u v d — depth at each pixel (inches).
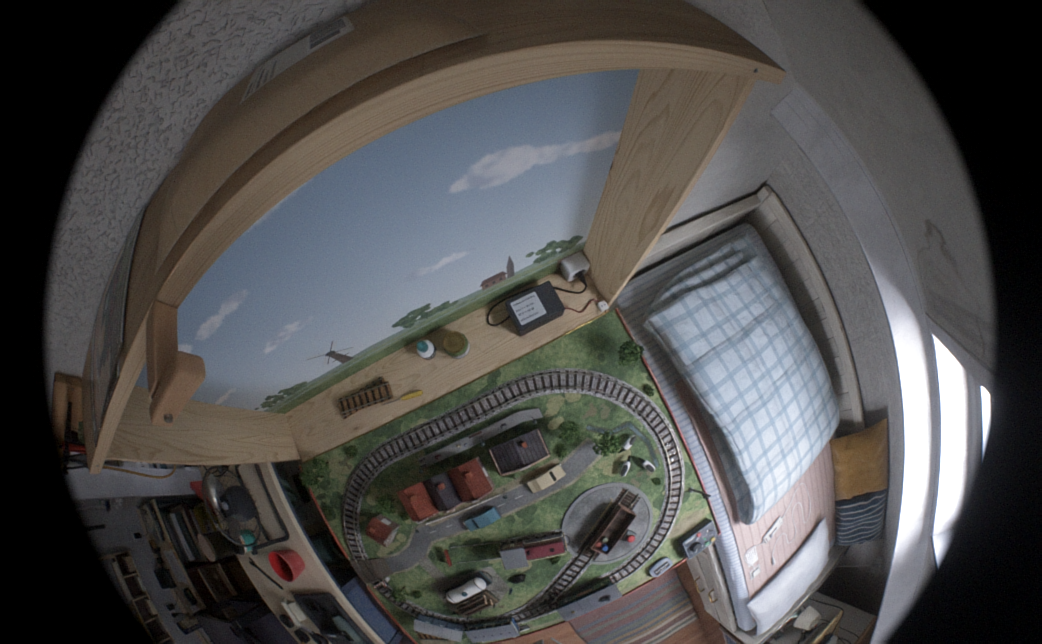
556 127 15.97
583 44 4.40
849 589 21.50
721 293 39.38
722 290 39.48
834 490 35.37
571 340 36.07
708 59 5.15
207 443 17.36
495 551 31.11
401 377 35.30
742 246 43.91
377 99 4.02
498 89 5.03
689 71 10.01
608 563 30.35
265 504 26.97
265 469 28.05
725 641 44.17
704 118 11.50
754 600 29.27
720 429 35.13
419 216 18.08
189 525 33.72
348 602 25.10
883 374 25.45
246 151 3.42
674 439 33.17
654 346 42.93
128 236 3.83
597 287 37.00
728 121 10.31
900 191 6.58
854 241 26.65
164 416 3.09
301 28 4.22
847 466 31.55
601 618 53.04
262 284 14.64
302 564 24.75
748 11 6.59
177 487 35.08
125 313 3.32
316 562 25.72
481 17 4.70
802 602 25.03
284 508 27.08
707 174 30.51
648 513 31.67
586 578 30.12
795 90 15.30
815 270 37.42
